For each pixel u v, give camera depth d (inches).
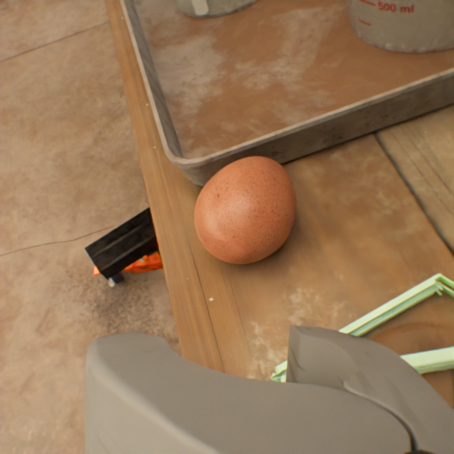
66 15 89.12
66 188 64.00
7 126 74.65
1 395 49.56
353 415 4.77
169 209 14.82
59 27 87.34
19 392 49.26
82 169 65.28
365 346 6.67
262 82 16.80
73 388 48.09
